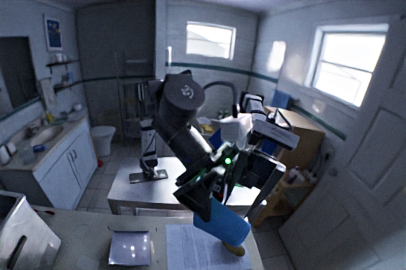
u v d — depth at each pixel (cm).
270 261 116.9
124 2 157.2
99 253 48.0
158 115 25.3
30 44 107.3
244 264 44.2
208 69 225.6
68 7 138.4
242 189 73.4
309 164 121.6
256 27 169.9
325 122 97.2
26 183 100.7
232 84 17.1
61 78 178.4
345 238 62.6
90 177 195.3
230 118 18.7
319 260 81.4
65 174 138.5
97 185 199.1
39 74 135.0
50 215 58.5
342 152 70.7
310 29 83.5
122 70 228.8
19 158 100.3
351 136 62.0
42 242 37.9
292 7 91.2
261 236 139.5
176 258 47.6
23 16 82.6
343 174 70.4
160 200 68.4
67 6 134.9
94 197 182.5
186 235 54.5
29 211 34.1
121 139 287.2
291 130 26.8
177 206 68.7
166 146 240.4
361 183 55.5
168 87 18.6
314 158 114.7
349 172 65.3
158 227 57.3
